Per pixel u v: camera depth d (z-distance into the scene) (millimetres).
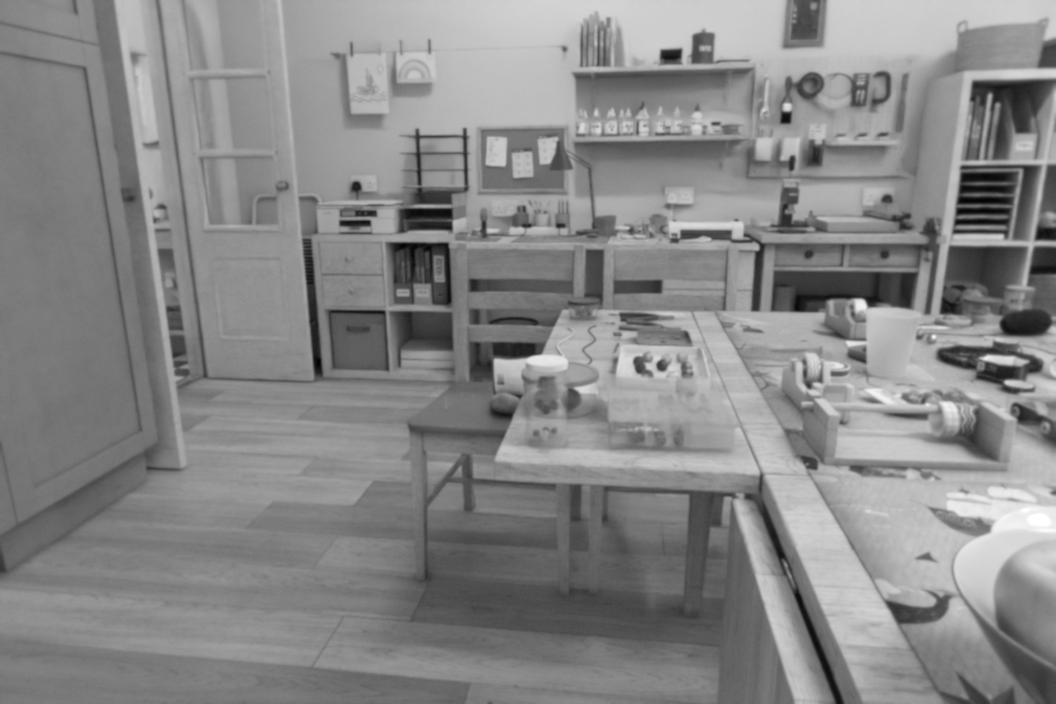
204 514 2283
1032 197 3127
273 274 3562
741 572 706
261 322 3636
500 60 3641
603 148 3680
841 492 723
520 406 998
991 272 3460
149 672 1566
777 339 1361
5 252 1863
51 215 2008
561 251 2055
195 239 3577
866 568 587
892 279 3644
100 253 2199
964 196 3440
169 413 2561
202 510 2310
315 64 3776
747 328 1455
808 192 3595
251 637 1680
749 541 694
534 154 3726
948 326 1436
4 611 1788
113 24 2234
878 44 3386
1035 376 1110
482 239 3407
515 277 2114
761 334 1402
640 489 1971
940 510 683
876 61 3405
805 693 493
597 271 3844
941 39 3345
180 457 2606
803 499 712
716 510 2172
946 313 3288
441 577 1920
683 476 791
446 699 1478
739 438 873
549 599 1818
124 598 1838
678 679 1531
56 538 2129
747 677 659
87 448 2167
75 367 2111
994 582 413
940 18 3324
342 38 3723
